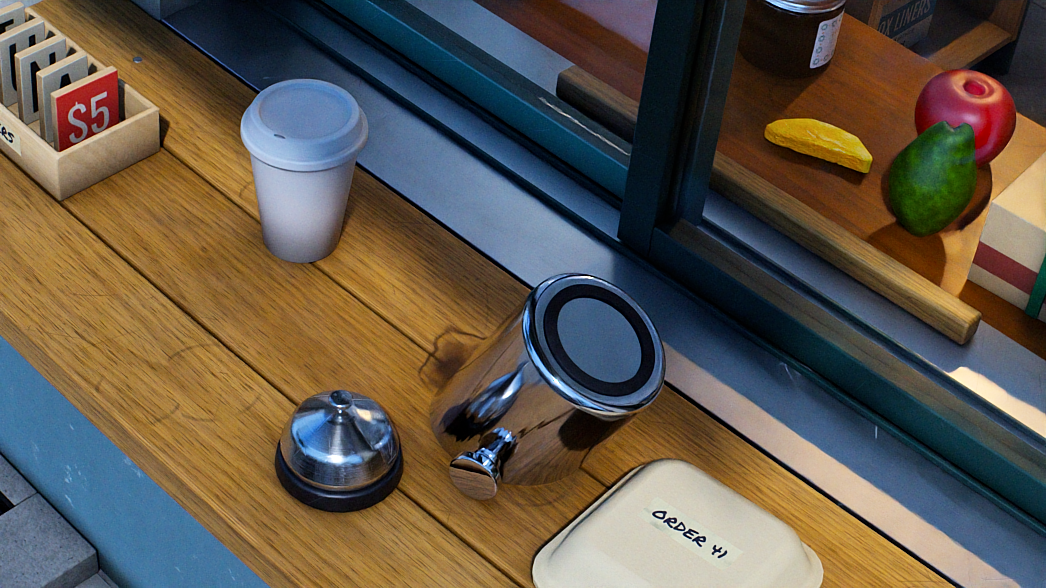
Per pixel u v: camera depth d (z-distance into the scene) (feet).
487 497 4.078
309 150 4.306
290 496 4.005
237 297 4.448
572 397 3.893
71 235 4.500
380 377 4.336
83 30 5.162
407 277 4.618
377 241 4.699
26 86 4.678
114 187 4.668
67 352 4.194
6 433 7.567
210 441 4.079
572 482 4.199
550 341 3.917
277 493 4.004
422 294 4.581
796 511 4.258
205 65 5.135
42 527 7.449
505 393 3.979
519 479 4.130
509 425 4.009
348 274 4.585
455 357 4.432
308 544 3.913
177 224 4.606
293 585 3.856
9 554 7.302
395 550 3.949
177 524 6.759
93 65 4.818
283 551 3.884
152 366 4.217
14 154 4.649
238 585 6.643
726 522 3.855
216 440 4.084
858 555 4.188
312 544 3.915
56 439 7.200
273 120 4.357
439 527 4.023
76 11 5.227
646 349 4.068
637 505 3.846
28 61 4.637
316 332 4.409
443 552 3.971
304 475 3.950
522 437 4.014
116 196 4.643
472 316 4.554
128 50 5.126
